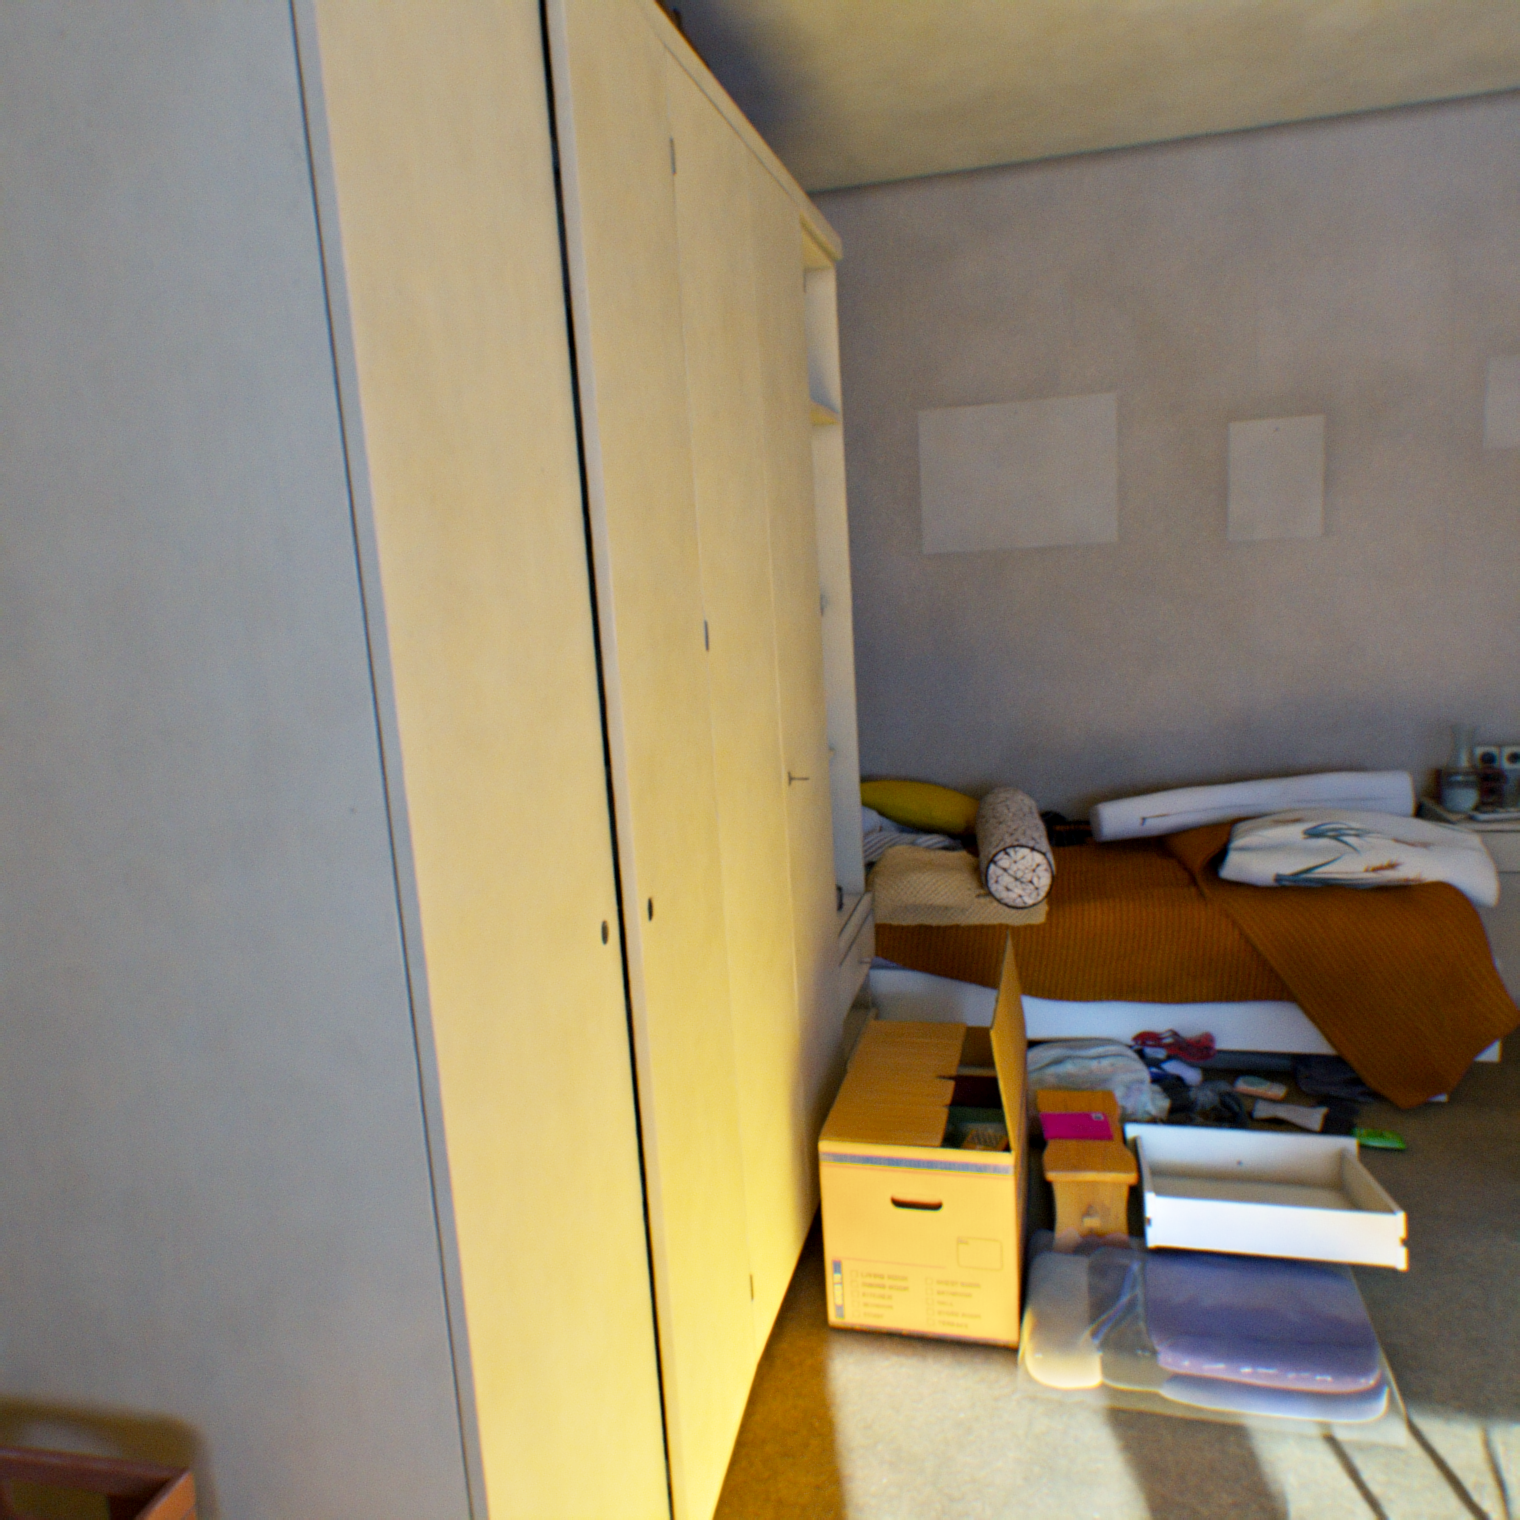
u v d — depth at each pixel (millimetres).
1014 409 3747
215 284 915
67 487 983
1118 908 2998
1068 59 2857
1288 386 3539
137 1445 1166
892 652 3987
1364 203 3405
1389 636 3594
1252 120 3366
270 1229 1073
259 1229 1077
